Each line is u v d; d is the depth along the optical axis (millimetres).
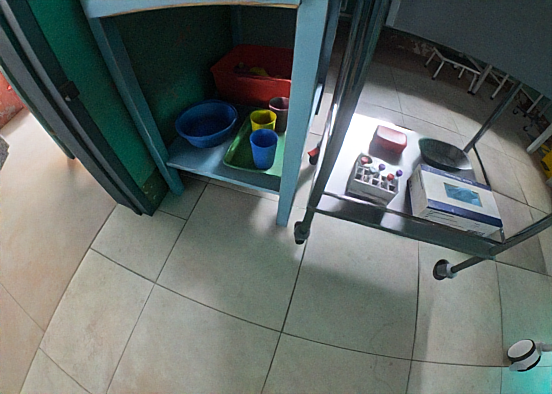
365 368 477
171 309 568
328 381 465
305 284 615
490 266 608
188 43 629
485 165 903
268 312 572
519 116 1290
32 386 376
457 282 590
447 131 1040
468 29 138
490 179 849
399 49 1770
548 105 973
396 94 1221
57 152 938
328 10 214
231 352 511
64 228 696
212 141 637
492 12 114
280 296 597
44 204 755
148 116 505
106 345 492
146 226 713
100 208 749
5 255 609
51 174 852
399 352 492
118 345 497
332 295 595
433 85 1364
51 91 309
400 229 439
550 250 613
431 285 593
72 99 327
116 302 566
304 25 233
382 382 451
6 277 560
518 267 594
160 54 535
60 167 875
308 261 654
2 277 557
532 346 354
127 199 645
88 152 459
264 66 889
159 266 638
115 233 694
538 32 100
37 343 456
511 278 572
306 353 509
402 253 660
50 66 271
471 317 519
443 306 552
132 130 539
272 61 860
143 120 493
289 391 454
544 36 98
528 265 590
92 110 398
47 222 707
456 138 1010
